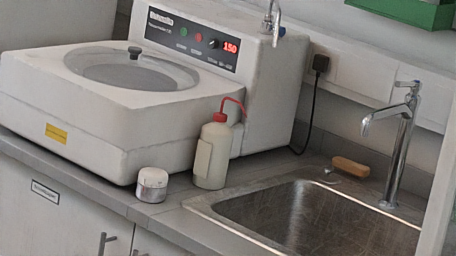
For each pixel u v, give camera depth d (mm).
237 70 2555
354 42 2625
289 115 2685
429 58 2538
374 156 2652
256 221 2471
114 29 3184
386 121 2636
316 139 2755
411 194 2588
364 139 2683
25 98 2437
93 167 2324
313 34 2668
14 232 2532
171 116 2332
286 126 2691
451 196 1862
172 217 2215
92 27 2914
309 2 2733
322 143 2745
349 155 2698
